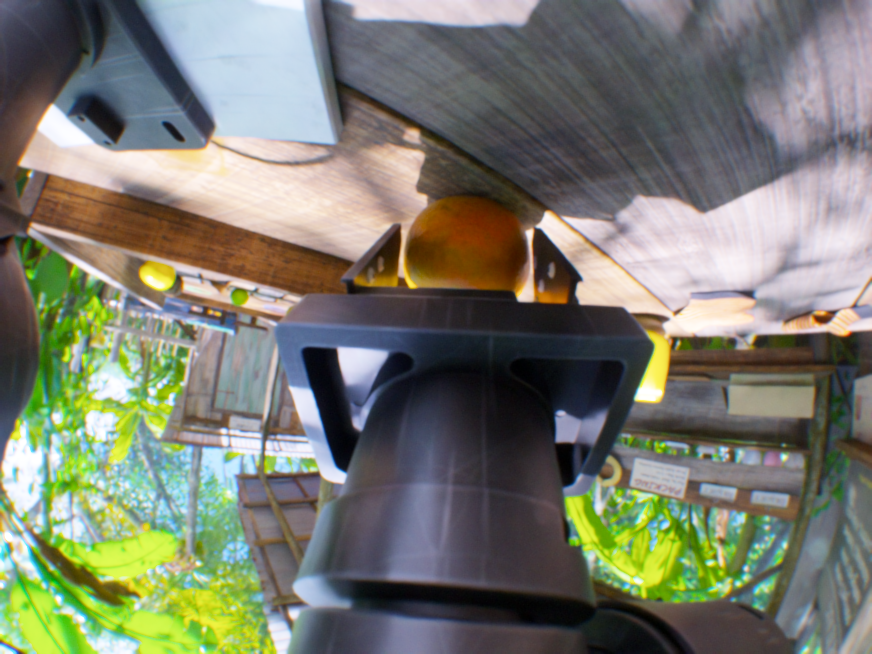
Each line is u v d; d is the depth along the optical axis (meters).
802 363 0.795
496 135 0.131
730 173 0.110
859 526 0.304
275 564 1.901
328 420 0.106
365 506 0.051
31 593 0.716
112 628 0.974
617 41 0.073
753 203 0.122
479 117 0.121
